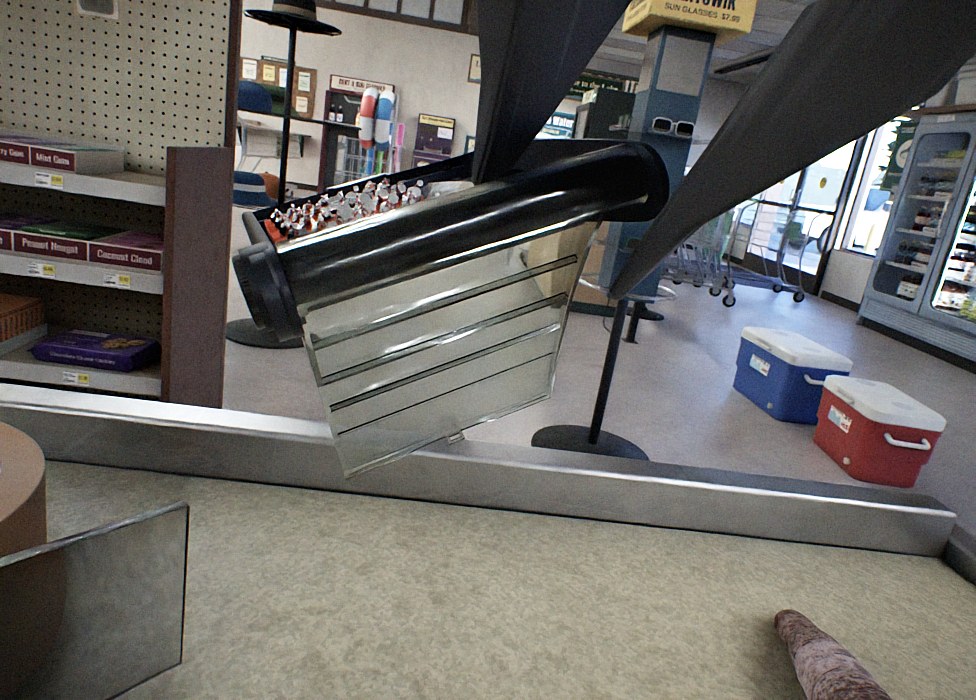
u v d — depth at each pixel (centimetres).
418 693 20.3
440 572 26.3
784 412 316.3
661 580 28.1
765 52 799.7
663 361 392.4
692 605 26.8
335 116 1052.8
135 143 150.5
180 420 29.8
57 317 160.5
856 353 505.3
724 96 1080.8
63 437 29.5
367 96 557.7
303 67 1029.4
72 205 153.4
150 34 144.4
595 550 29.6
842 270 754.6
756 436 293.3
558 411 284.5
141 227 152.2
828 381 287.9
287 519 28.1
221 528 26.8
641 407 306.5
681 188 12.0
